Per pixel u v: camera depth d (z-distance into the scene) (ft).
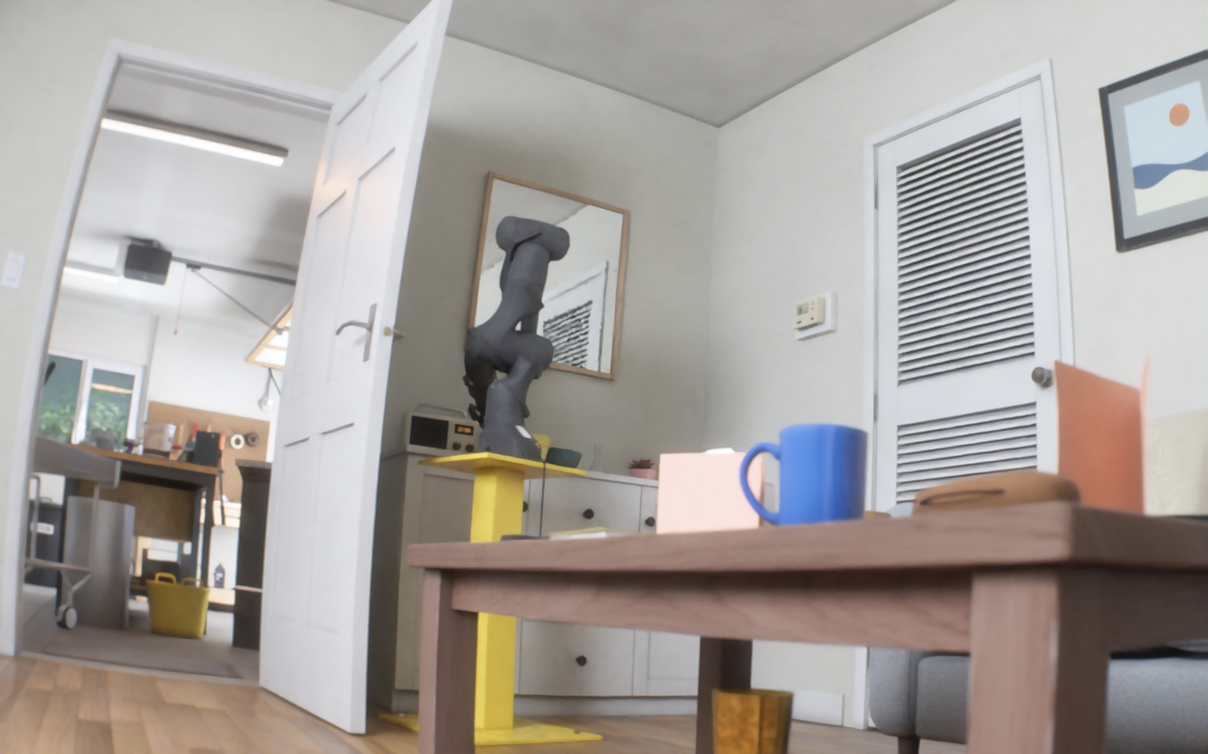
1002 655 1.712
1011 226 9.594
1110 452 2.521
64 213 8.310
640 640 10.582
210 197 16.374
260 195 16.409
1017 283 9.379
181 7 9.306
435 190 11.240
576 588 3.117
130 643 11.089
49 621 11.667
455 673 3.920
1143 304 8.159
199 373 24.982
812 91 12.452
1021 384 9.159
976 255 9.925
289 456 9.285
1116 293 8.408
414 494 9.242
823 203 11.928
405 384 10.736
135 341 23.807
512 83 12.060
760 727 2.726
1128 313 8.278
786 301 12.211
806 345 11.777
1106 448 2.510
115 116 12.692
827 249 11.737
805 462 2.767
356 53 10.730
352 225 8.914
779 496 2.836
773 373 12.195
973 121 10.118
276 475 9.425
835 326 11.368
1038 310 9.115
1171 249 7.982
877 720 6.139
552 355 9.116
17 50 7.955
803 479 2.761
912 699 6.023
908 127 10.856
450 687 3.895
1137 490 2.583
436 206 11.227
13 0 7.886
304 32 10.312
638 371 12.711
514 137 11.995
